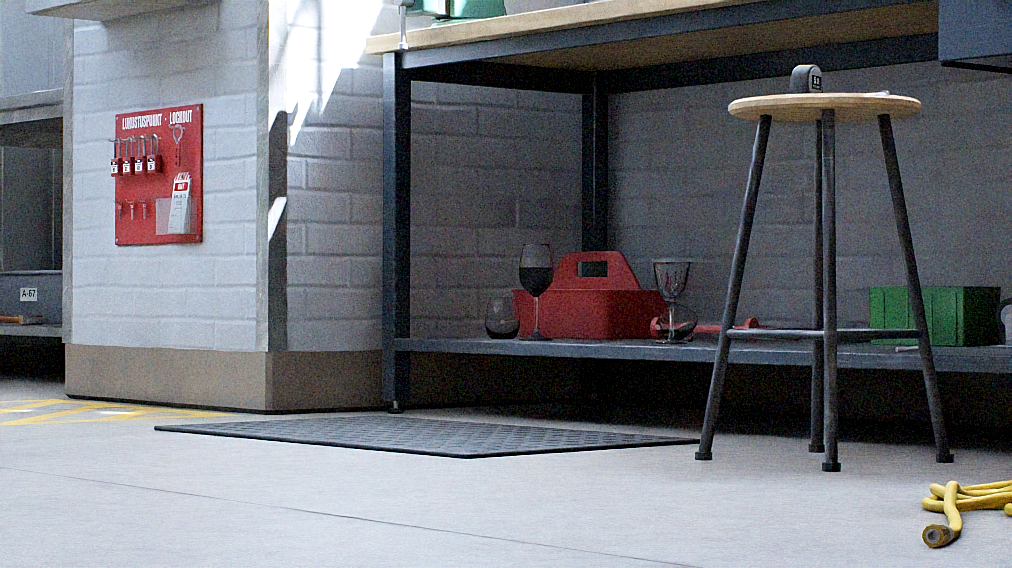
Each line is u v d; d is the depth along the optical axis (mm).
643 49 4927
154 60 5325
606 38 4449
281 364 4943
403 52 4996
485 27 4688
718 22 4196
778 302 5033
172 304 5251
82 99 5612
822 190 3504
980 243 4578
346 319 5063
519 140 5414
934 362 3759
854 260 4852
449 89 5267
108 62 5505
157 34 5314
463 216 5296
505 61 5191
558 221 5500
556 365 5494
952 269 4636
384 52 5004
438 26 4823
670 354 4276
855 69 4853
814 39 4723
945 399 4649
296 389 4970
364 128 5099
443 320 5254
